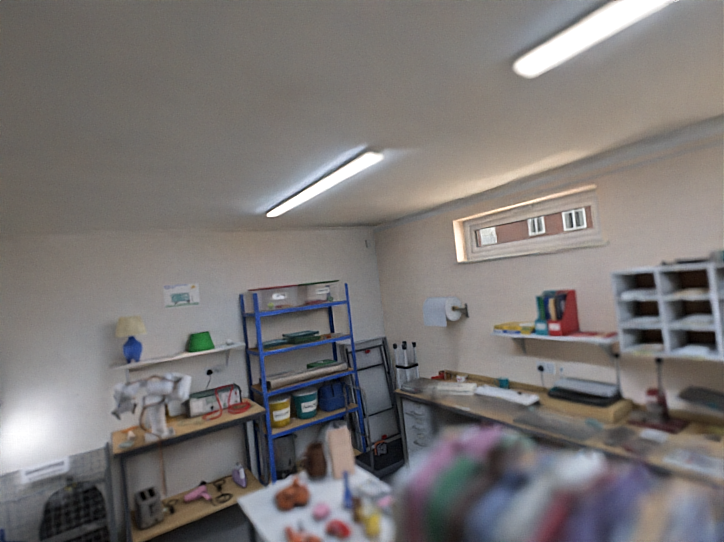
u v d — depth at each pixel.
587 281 2.736
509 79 1.370
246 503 2.032
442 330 3.954
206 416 3.283
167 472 3.359
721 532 1.780
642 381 2.502
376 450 3.777
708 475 1.730
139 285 3.361
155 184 2.114
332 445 2.189
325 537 1.687
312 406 3.786
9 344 2.870
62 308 3.058
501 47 1.164
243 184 2.300
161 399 2.801
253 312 3.614
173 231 3.506
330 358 4.326
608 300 2.632
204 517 3.371
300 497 1.929
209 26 0.936
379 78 1.263
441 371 3.872
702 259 2.103
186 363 3.514
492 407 1.018
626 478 0.827
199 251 3.657
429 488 1.032
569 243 2.950
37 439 2.911
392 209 3.688
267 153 1.831
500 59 1.231
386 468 3.536
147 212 2.729
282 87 1.252
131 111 1.299
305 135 1.666
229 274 3.792
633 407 2.521
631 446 0.750
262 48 1.041
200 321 3.609
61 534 2.533
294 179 2.314
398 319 4.536
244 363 3.799
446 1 0.940
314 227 4.264
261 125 1.518
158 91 1.196
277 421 3.598
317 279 4.320
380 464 3.616
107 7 0.843
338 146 1.843
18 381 2.880
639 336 2.452
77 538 2.562
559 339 2.670
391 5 0.933
